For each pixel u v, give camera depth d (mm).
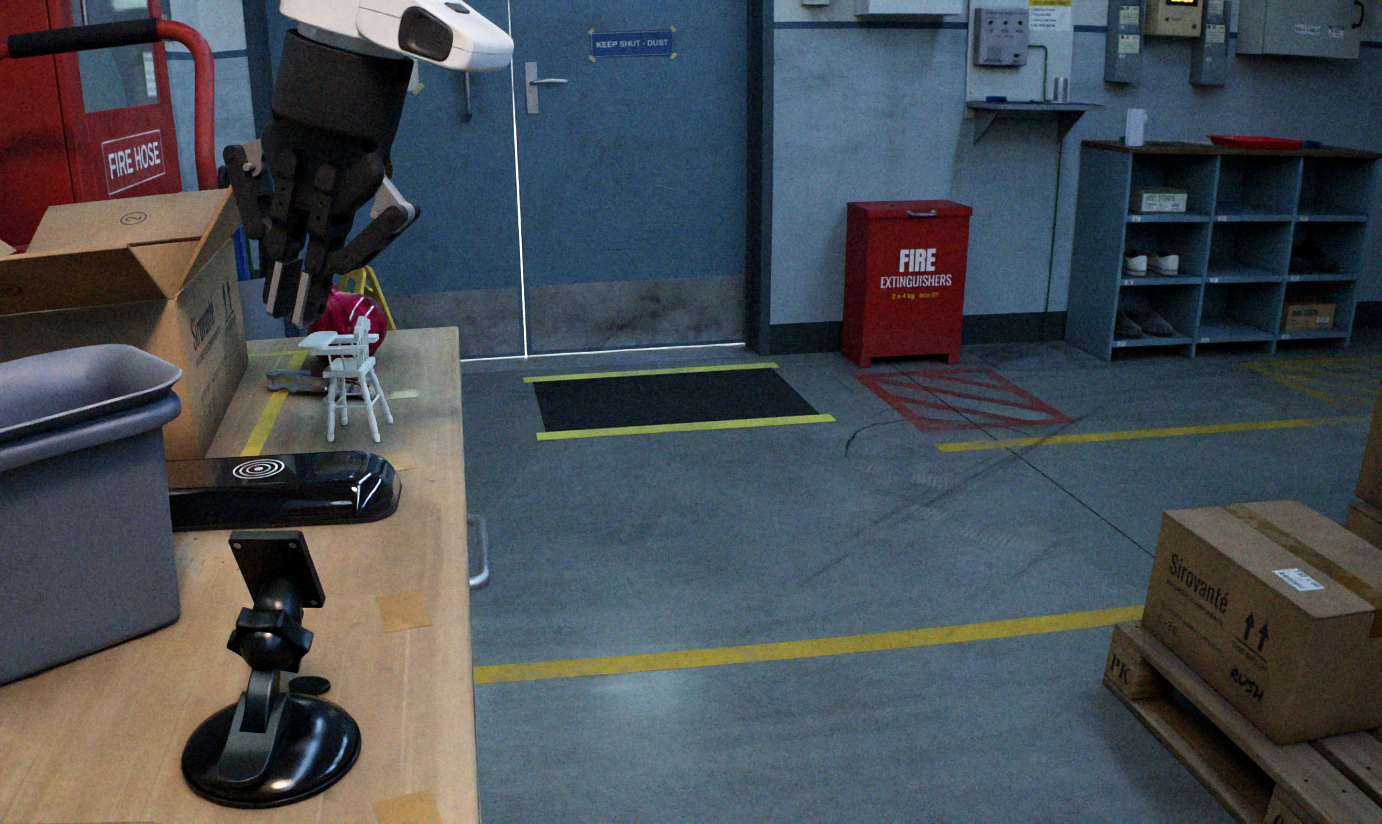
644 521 2585
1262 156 3592
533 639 2089
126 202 1097
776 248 3764
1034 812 1501
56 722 484
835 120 3607
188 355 788
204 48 1272
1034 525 2427
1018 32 3452
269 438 857
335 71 557
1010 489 2634
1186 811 1459
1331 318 3682
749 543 2437
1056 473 2713
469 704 488
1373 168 3419
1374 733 1391
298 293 640
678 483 2799
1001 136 3646
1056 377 3501
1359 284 3572
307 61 558
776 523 2530
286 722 446
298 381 958
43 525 502
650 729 1784
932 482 2707
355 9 536
